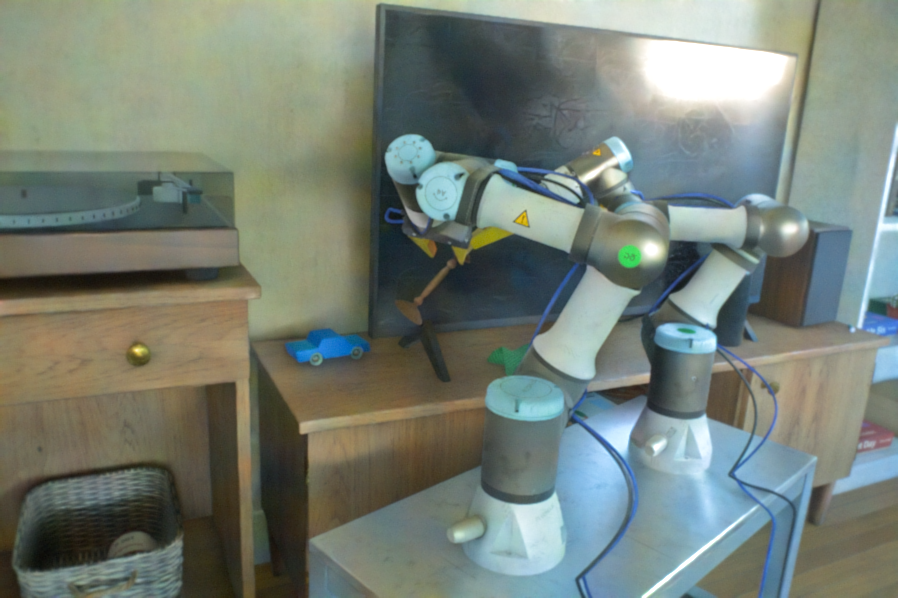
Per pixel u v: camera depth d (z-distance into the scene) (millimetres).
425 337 1321
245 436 1060
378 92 1182
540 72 1299
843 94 1808
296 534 1224
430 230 1043
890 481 2085
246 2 1285
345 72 1394
